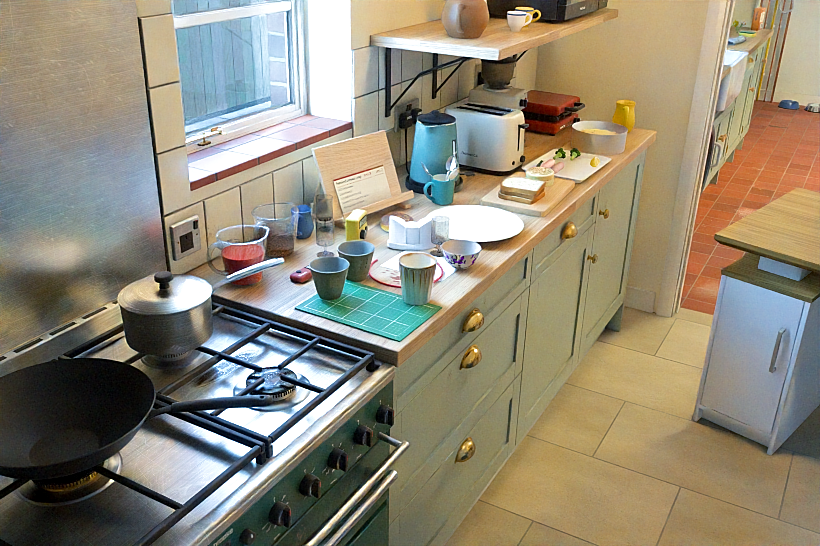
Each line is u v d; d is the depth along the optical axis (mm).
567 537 2435
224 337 1739
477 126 2626
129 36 1632
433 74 2771
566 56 3551
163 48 1708
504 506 2553
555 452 2808
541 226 2255
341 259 1829
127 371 1390
